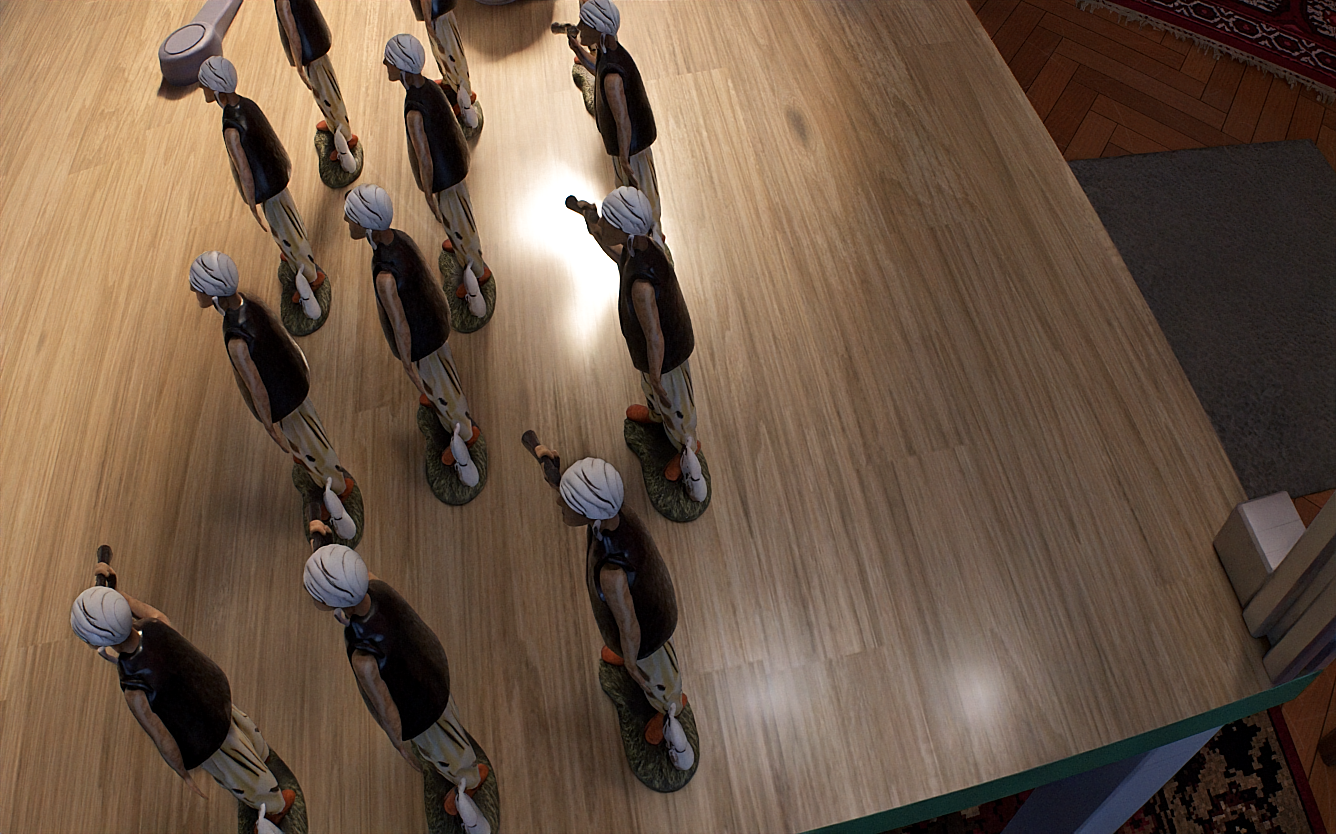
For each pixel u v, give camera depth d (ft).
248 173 1.311
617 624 0.897
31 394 1.461
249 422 1.392
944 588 1.179
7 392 1.469
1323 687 3.373
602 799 1.065
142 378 1.459
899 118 1.677
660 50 1.830
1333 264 4.544
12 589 1.254
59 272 1.624
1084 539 1.201
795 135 1.664
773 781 1.064
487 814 1.043
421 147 1.277
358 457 1.344
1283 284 4.482
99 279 1.601
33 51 2.104
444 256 1.526
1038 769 1.059
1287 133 5.173
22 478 1.365
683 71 1.787
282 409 1.116
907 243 1.505
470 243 1.410
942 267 1.473
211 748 0.892
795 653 1.147
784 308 1.444
